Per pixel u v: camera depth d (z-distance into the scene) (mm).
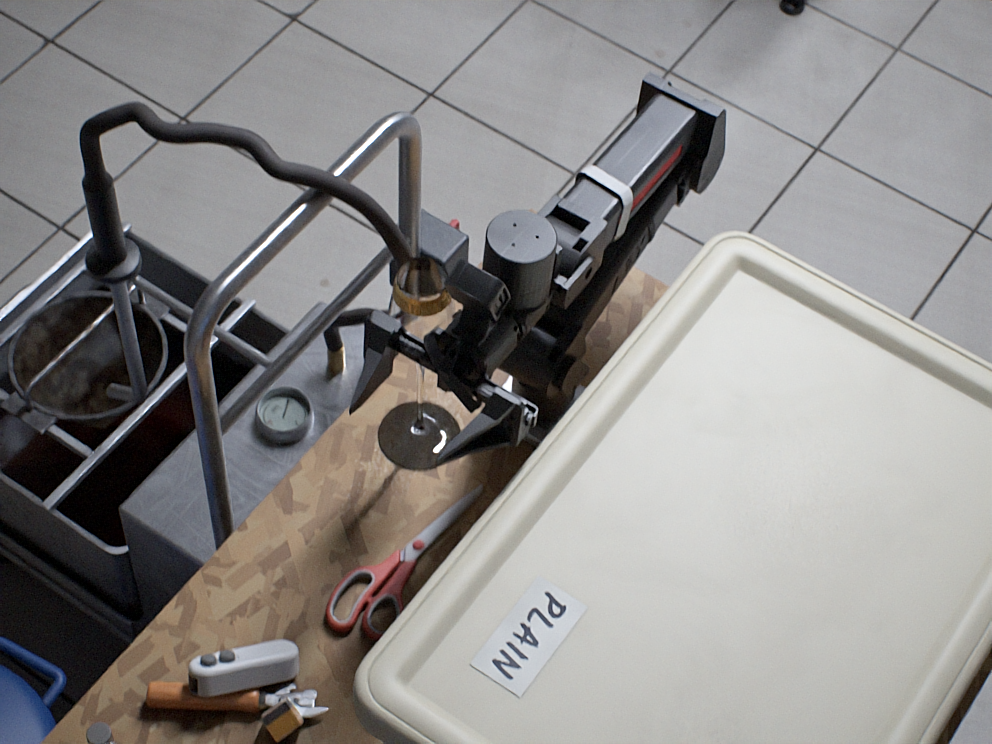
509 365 1740
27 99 3044
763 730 1433
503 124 3067
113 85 3072
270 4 3205
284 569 1740
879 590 1512
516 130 3061
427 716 1413
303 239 2900
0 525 2387
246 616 1709
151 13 3177
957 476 1581
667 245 2932
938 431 1608
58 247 2865
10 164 2960
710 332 1659
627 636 1475
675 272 2901
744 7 3263
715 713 1439
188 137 1702
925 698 1444
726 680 1457
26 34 3132
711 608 1494
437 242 2035
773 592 1505
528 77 3134
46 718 1983
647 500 1551
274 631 1702
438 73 3129
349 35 3171
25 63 3094
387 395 1863
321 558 1749
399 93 3096
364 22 3191
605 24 3220
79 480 2221
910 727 1429
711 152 1788
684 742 1424
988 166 3070
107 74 3089
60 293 2386
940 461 1590
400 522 1777
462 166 3008
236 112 3052
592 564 1512
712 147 1781
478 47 3173
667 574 1510
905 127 3112
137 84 3077
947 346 1651
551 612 1483
